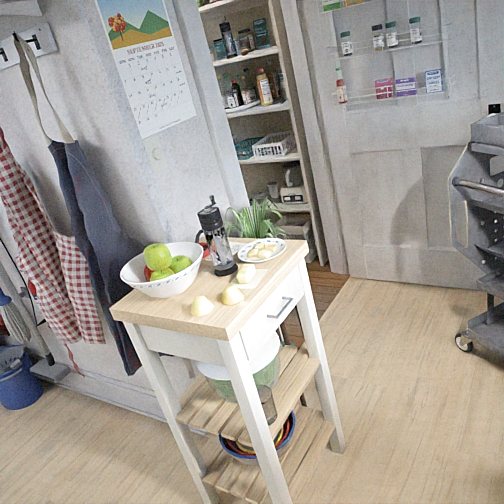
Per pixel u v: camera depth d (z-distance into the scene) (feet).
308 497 5.385
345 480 5.465
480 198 5.701
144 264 4.483
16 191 5.406
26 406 8.138
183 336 4.054
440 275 8.243
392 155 7.643
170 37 4.889
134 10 4.470
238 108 9.252
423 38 6.526
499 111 6.434
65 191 4.891
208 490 5.420
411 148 7.382
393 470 5.430
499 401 5.915
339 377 6.975
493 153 5.044
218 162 5.667
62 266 5.749
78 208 4.946
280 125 9.970
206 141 5.488
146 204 4.843
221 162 5.642
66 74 4.471
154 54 4.721
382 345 7.378
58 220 5.858
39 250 5.700
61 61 4.416
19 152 5.540
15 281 7.415
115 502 5.946
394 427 5.961
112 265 5.123
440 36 6.396
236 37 9.179
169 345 4.247
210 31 9.693
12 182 5.355
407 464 5.454
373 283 9.003
